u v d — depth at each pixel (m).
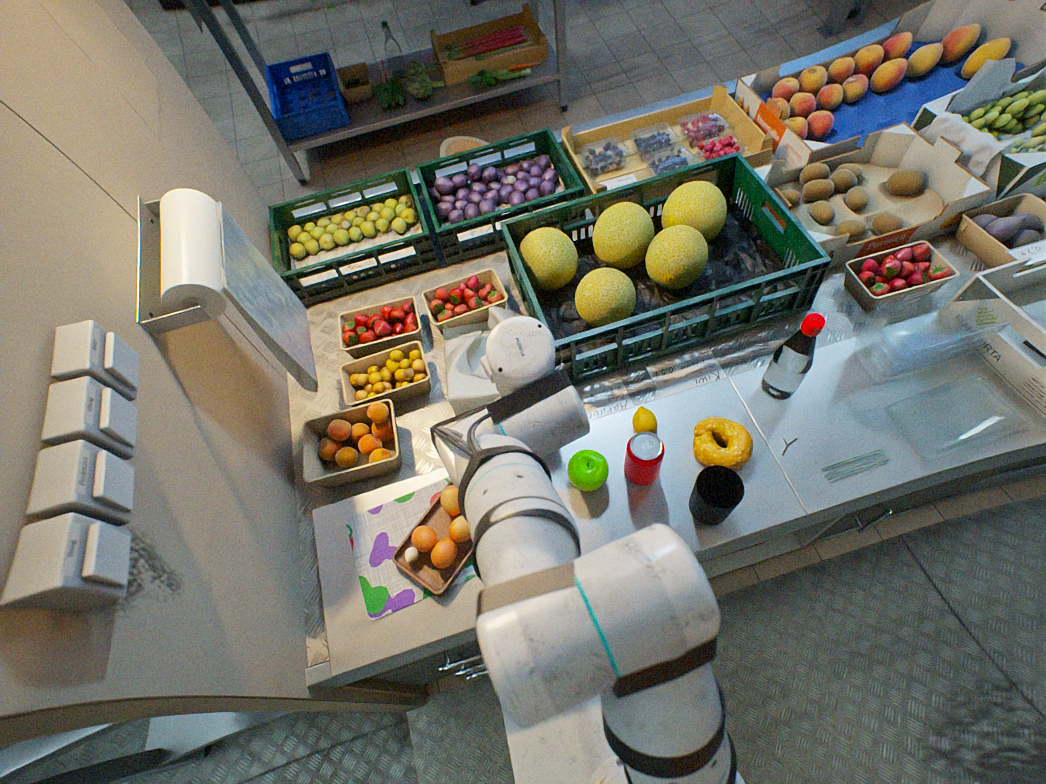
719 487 1.038
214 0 3.474
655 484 1.072
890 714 1.535
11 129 0.758
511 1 3.319
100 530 0.557
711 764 0.499
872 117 1.646
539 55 2.671
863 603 1.660
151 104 1.124
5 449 0.566
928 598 1.654
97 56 1.023
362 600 1.020
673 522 1.036
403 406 1.272
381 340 1.303
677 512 1.043
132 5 3.484
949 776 1.481
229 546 0.869
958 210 1.307
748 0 3.092
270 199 2.706
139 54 1.174
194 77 3.205
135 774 1.401
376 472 1.161
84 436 0.596
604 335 1.141
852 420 1.098
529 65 2.628
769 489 1.049
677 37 3.017
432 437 0.805
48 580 0.518
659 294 1.344
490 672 0.421
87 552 0.543
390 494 1.110
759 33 2.960
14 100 0.790
